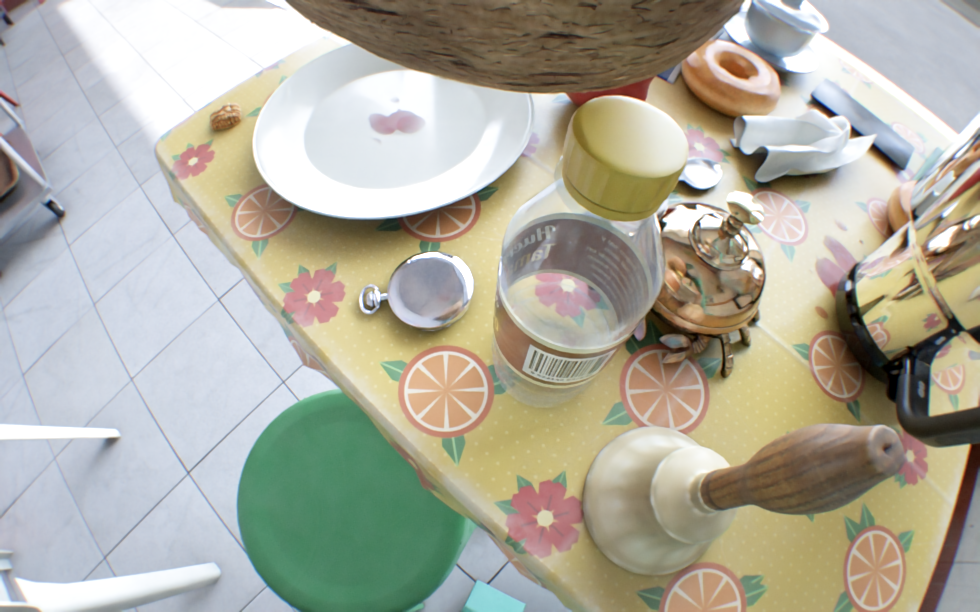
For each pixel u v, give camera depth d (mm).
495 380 251
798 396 254
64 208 1204
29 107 1474
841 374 261
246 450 923
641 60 72
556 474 230
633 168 98
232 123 332
